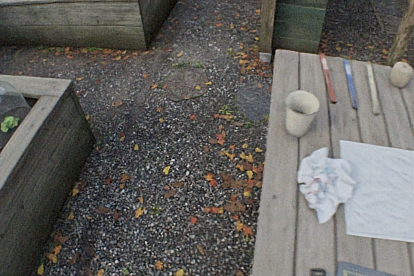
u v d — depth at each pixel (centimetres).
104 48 271.3
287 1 216.8
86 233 157.5
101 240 155.1
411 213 71.2
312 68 109.1
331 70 108.4
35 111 146.5
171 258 149.7
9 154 128.7
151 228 159.6
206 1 325.3
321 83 103.7
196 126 205.6
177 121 208.9
